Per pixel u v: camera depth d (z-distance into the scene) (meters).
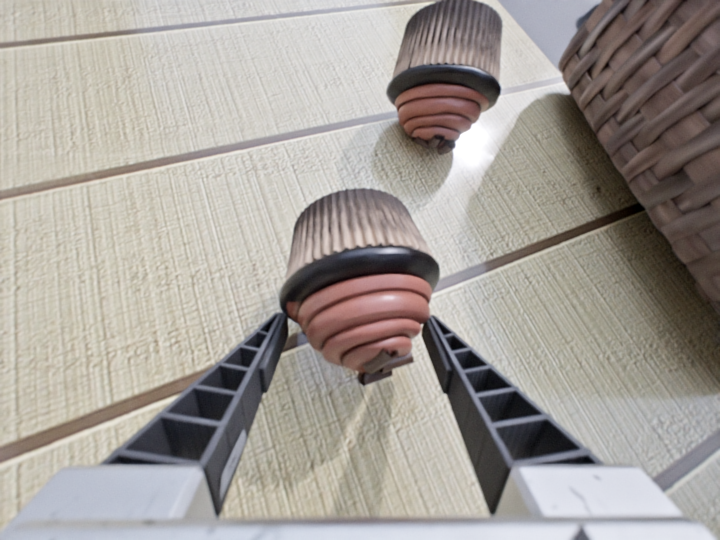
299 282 0.086
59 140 0.156
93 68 0.177
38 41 0.180
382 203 0.101
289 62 0.200
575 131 0.209
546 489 0.050
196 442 0.066
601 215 0.182
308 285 0.086
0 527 0.098
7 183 0.143
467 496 0.117
